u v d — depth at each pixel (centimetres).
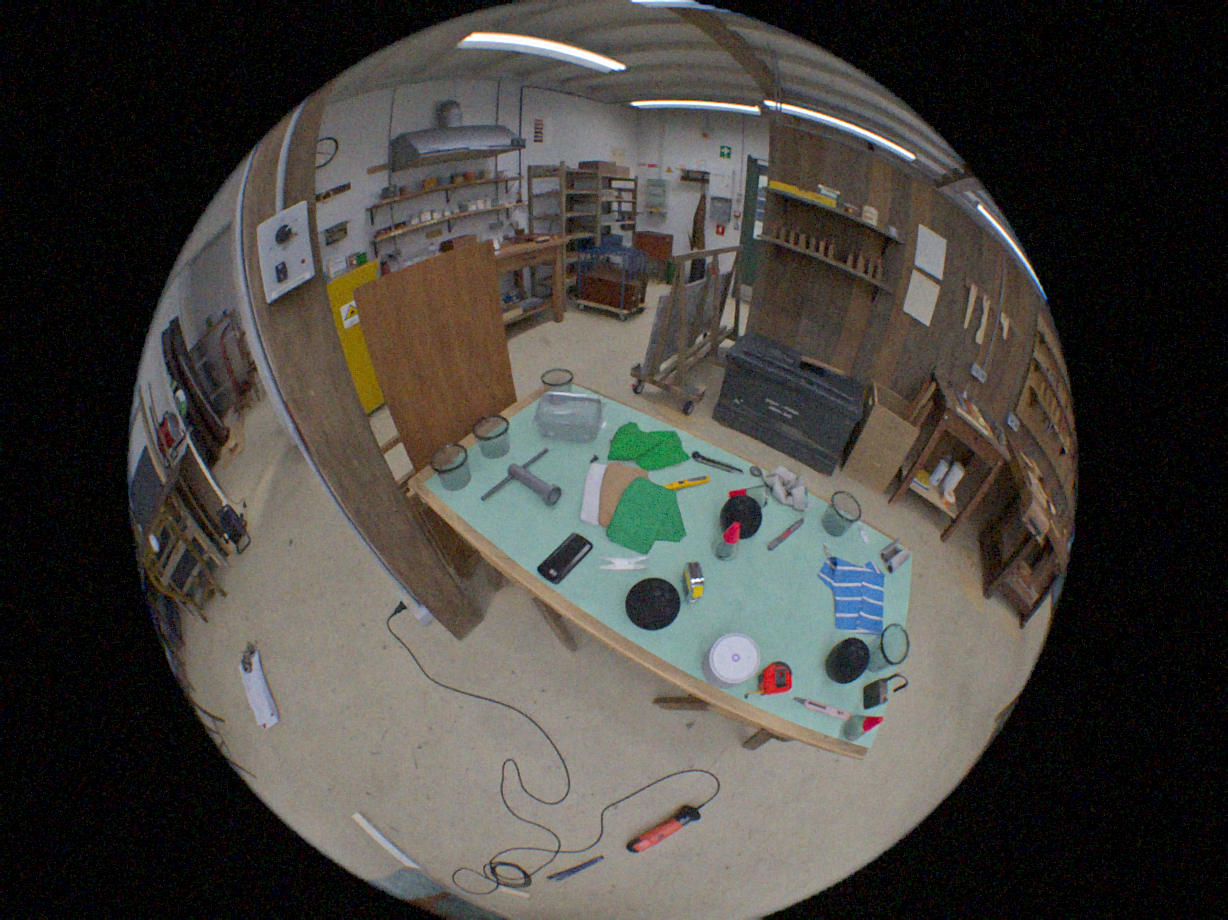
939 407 125.0
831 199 108.0
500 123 187.7
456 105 132.5
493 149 173.5
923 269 105.5
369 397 212.7
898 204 90.0
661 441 91.2
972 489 141.9
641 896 39.9
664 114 271.7
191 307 133.5
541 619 129.8
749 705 48.6
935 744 54.7
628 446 90.8
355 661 104.6
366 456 60.2
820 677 50.1
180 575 71.1
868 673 48.0
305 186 21.5
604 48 101.6
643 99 213.1
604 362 268.3
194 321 158.3
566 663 117.3
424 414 99.6
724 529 73.3
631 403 230.0
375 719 88.3
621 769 87.3
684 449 95.0
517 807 73.1
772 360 177.1
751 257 368.4
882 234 106.3
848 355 177.0
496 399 123.2
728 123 241.8
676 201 368.9
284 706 74.6
